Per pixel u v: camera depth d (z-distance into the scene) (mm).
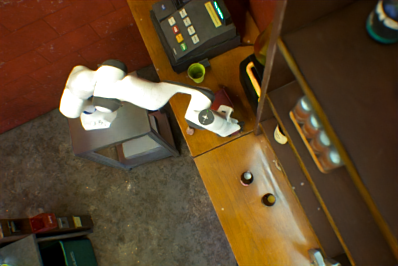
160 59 1800
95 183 2654
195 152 1649
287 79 971
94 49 2323
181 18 1650
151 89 1216
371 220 889
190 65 1725
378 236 877
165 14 1683
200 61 1724
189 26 1626
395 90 617
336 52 652
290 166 1303
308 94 649
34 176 2747
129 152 2408
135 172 2626
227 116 1399
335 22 666
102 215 2584
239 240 1521
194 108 1357
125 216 2555
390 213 570
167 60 1792
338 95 631
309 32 670
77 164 2715
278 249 1488
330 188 923
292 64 664
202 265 2387
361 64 638
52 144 2791
